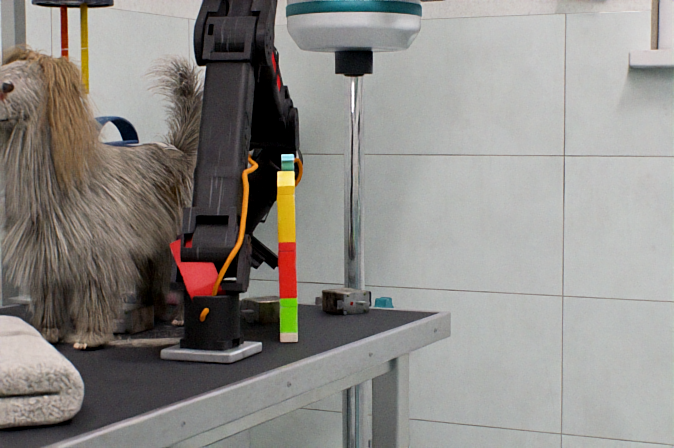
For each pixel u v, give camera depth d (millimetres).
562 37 2366
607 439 2384
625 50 2320
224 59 1547
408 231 2521
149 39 2338
